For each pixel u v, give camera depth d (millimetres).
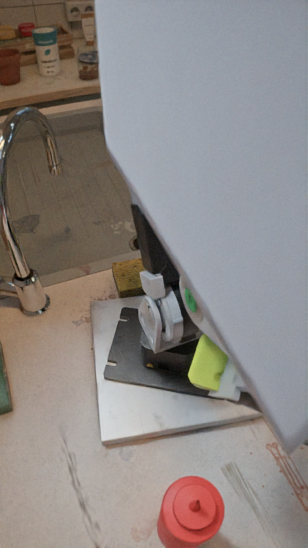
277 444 494
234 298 128
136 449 490
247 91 90
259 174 95
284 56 74
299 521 431
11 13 1440
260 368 124
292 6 68
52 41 1209
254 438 500
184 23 108
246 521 432
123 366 540
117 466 476
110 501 448
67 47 1397
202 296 156
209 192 124
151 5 125
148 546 415
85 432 504
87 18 1458
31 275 619
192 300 286
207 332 281
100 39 193
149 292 429
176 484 322
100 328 594
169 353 494
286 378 110
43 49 1216
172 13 113
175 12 111
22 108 505
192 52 109
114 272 657
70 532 423
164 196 167
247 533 423
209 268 141
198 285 157
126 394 522
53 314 634
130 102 176
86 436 501
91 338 603
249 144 96
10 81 1232
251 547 413
